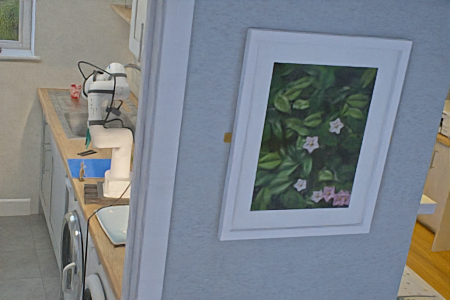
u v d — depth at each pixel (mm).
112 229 2582
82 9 4297
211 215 1705
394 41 1675
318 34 1598
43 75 4363
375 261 1952
